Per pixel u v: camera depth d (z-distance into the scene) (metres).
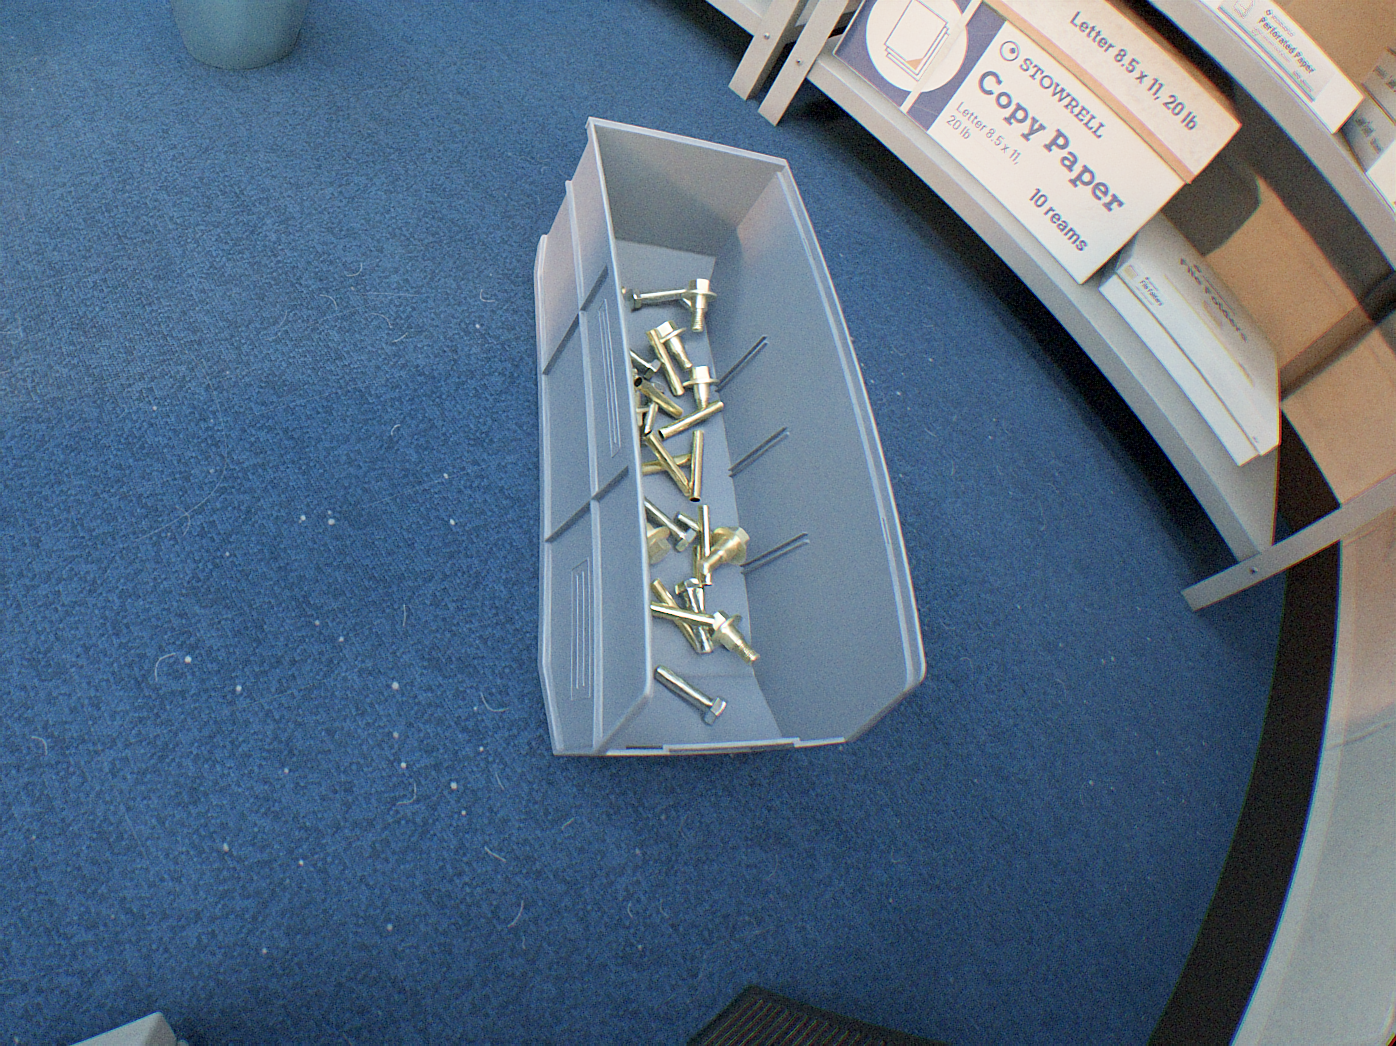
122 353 0.580
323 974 0.315
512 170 0.760
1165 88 0.429
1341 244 0.399
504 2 0.993
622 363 0.405
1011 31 0.573
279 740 0.408
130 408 0.549
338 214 0.697
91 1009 0.285
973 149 0.665
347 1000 0.305
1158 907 0.253
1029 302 0.722
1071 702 0.404
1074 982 0.239
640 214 0.605
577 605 0.413
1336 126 0.265
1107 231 0.534
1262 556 0.359
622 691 0.321
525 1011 0.302
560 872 0.360
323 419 0.559
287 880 0.352
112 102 0.780
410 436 0.556
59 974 0.296
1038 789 0.359
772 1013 0.258
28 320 0.591
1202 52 0.495
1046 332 0.691
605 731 0.328
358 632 0.458
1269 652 0.386
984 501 0.539
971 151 0.668
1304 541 0.310
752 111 0.893
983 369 0.643
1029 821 0.343
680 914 0.338
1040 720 0.398
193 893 0.341
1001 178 0.642
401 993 0.310
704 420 0.568
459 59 0.885
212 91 0.803
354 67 0.853
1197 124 0.407
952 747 0.395
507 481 0.537
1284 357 0.506
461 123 0.803
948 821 0.357
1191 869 0.264
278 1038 0.287
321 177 0.728
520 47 0.918
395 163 0.750
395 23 0.926
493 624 0.467
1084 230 0.560
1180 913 0.239
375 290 0.643
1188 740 0.351
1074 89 0.527
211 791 0.383
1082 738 0.380
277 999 0.303
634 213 0.605
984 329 0.682
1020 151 0.610
